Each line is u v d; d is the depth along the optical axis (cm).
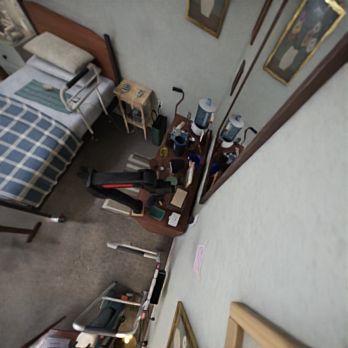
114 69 133.3
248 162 32.4
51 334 98.2
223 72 122.4
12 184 87.4
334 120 13.8
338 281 9.7
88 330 62.5
